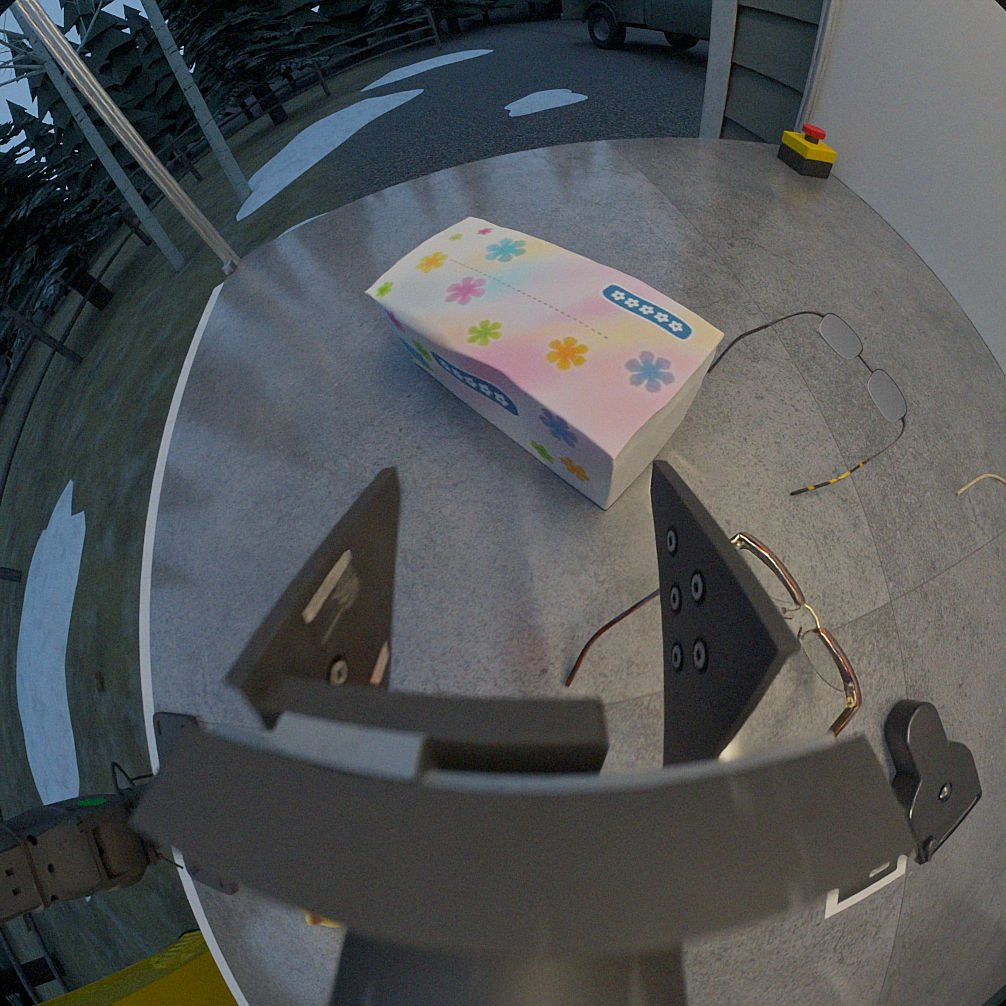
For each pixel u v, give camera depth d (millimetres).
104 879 79
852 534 204
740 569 60
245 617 266
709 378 261
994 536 164
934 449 203
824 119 281
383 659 95
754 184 341
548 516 250
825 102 255
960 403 205
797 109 346
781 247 296
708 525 74
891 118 173
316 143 2627
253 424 331
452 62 3893
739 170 356
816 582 202
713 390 257
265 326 385
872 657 175
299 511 286
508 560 245
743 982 103
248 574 278
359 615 84
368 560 92
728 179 349
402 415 296
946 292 243
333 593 73
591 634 222
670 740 82
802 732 173
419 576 252
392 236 394
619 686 209
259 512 295
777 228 306
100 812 110
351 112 2868
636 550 233
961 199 152
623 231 330
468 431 280
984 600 154
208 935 162
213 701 247
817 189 328
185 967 298
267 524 289
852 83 186
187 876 191
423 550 257
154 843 153
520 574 241
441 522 261
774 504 223
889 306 252
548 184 383
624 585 227
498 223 365
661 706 200
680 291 292
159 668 267
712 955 123
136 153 225
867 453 218
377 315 344
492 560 247
